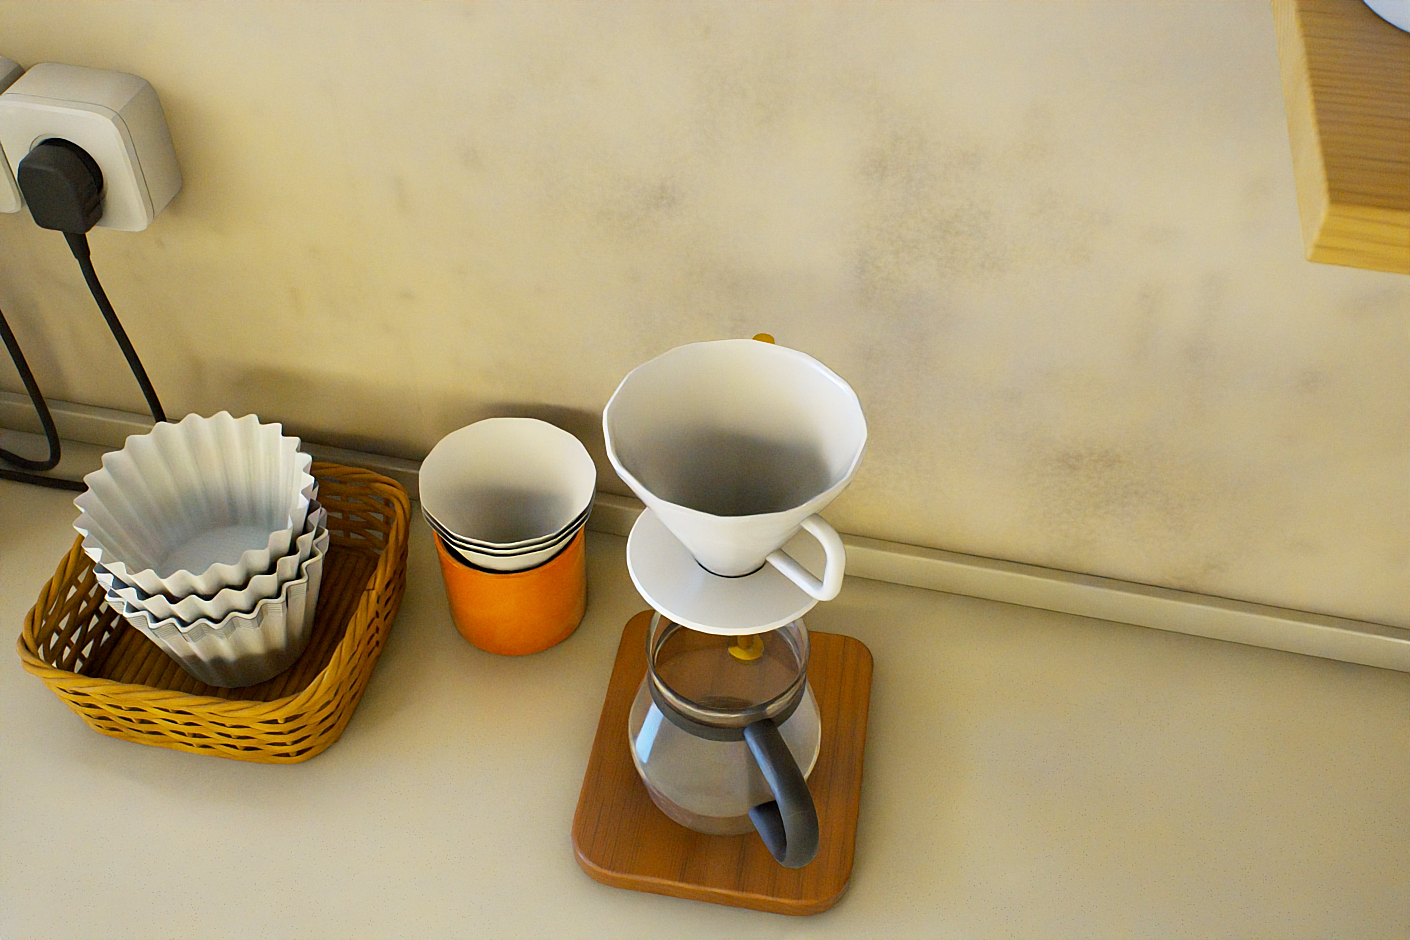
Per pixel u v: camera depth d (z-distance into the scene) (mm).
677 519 600
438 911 776
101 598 884
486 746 852
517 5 719
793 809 695
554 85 748
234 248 880
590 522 971
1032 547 911
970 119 709
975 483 883
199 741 825
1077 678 894
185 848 801
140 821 813
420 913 775
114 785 830
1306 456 811
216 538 880
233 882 787
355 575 941
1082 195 725
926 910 781
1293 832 818
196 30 773
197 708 784
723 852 782
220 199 855
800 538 692
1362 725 872
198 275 904
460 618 891
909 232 763
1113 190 719
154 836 806
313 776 836
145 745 850
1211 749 858
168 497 861
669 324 846
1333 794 836
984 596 936
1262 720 873
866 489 907
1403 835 818
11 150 803
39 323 969
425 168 804
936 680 892
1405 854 809
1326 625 889
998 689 887
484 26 732
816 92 717
